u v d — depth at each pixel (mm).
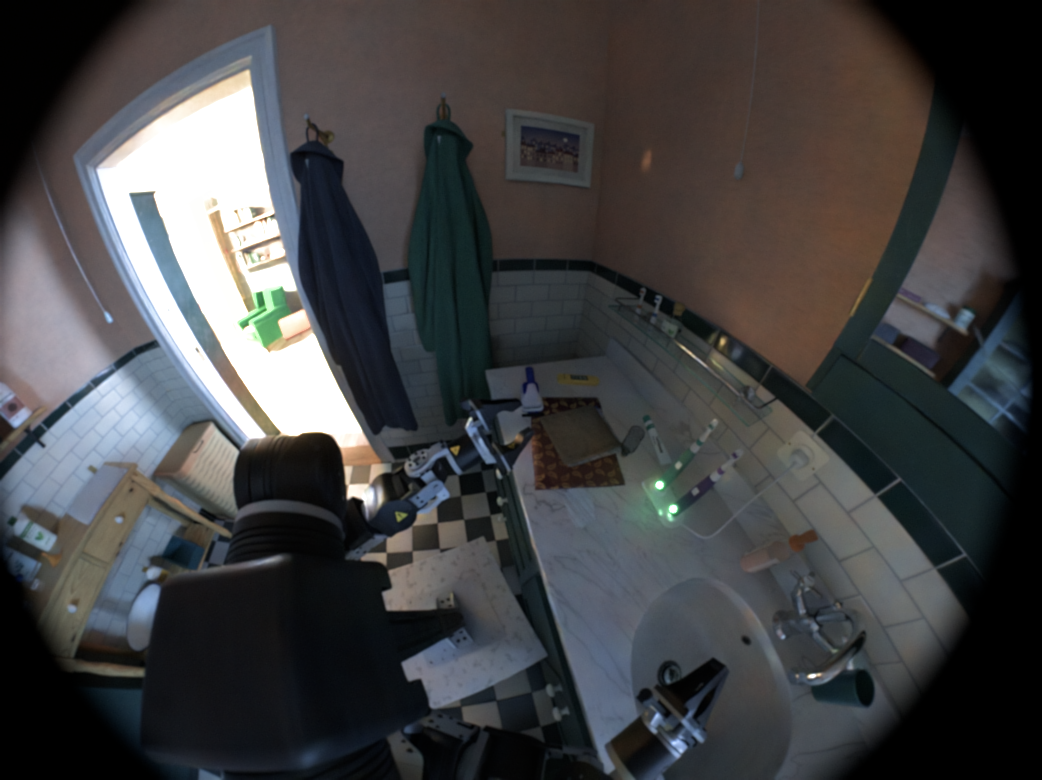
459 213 606
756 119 184
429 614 287
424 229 611
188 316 744
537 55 405
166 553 442
